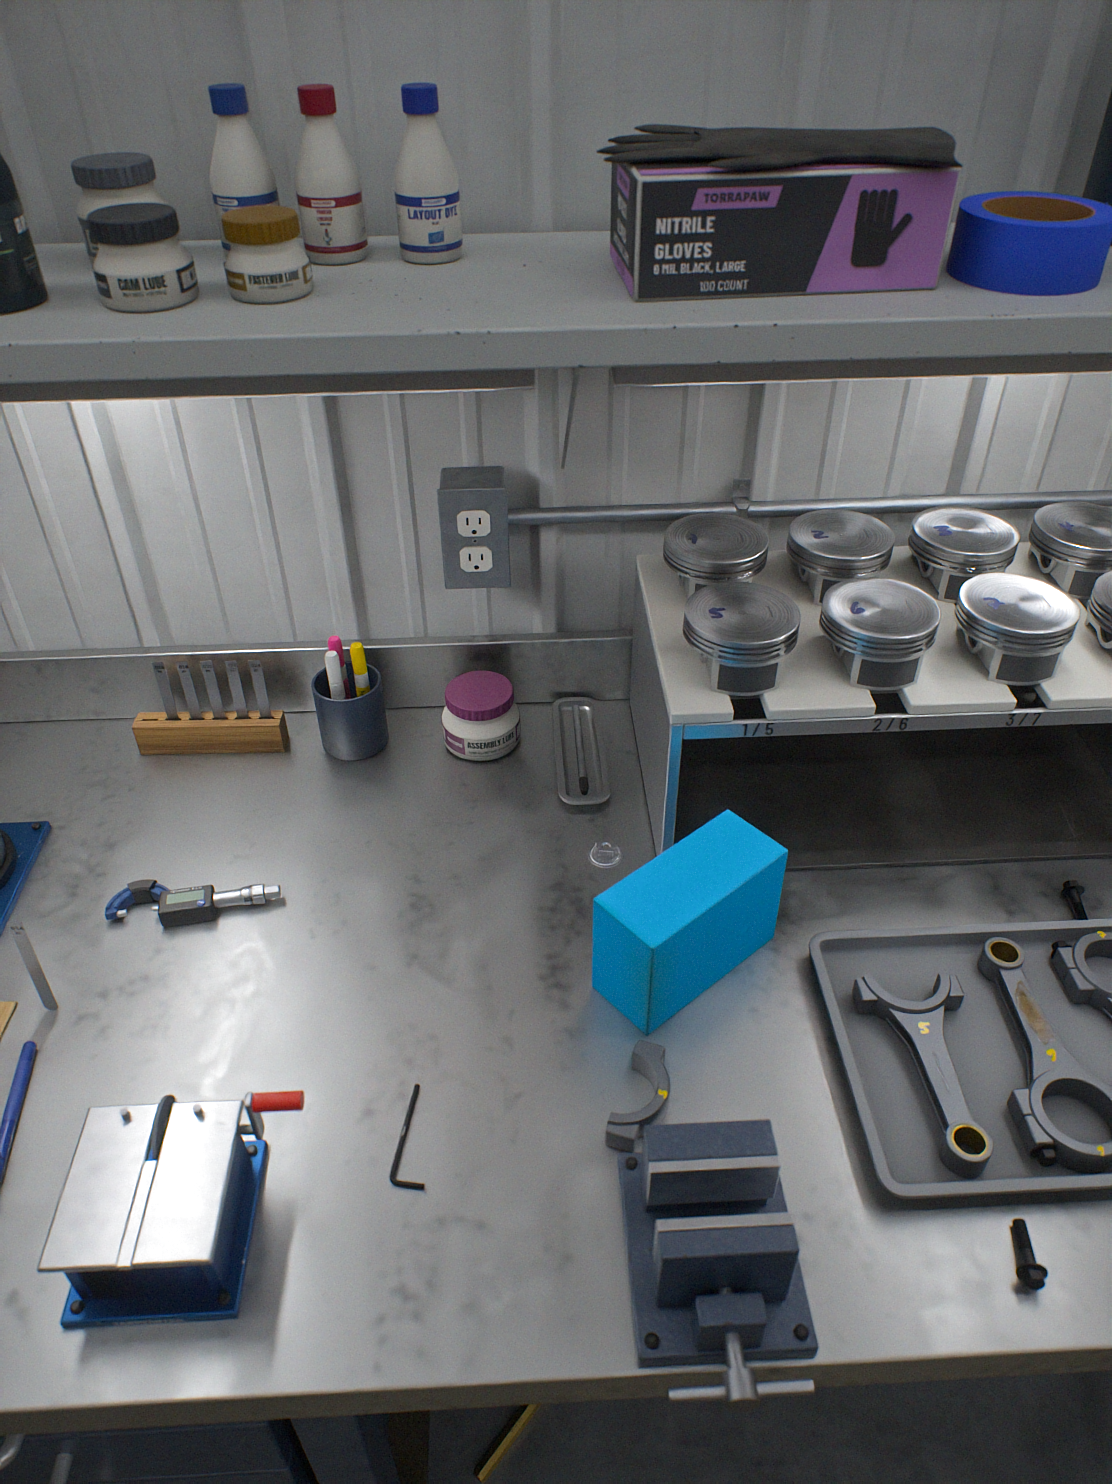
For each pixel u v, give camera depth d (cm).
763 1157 72.6
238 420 107.4
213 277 85.6
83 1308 72.7
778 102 92.3
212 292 82.4
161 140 91.8
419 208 84.8
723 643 90.8
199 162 92.8
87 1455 83.4
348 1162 81.6
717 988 94.1
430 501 114.3
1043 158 94.5
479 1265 75.5
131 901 101.8
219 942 98.8
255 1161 80.9
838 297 79.9
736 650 90.8
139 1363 70.7
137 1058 89.1
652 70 90.3
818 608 104.8
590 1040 90.0
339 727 115.9
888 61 90.6
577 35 88.5
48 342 74.1
